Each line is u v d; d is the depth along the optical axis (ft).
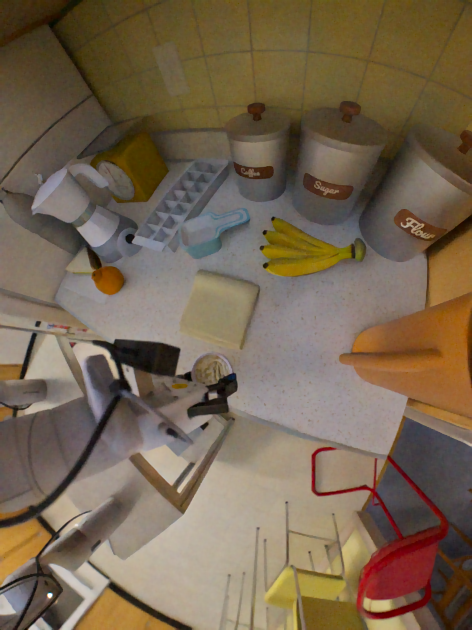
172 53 0.592
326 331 1.034
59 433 0.266
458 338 0.308
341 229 1.186
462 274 0.741
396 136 0.765
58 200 0.689
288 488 3.171
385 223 0.897
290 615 1.801
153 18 0.376
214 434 3.176
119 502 1.108
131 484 1.168
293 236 1.047
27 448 0.197
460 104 0.413
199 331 1.019
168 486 1.272
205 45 0.549
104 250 1.170
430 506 1.216
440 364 0.345
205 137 1.225
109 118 1.050
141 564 2.622
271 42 0.500
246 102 0.898
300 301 1.089
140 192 1.321
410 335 0.505
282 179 1.138
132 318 1.161
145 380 0.547
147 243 1.144
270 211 1.266
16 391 1.093
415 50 0.317
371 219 0.997
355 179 0.785
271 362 1.021
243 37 0.493
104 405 0.314
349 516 2.818
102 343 0.384
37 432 0.233
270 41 0.496
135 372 0.517
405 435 3.181
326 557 2.500
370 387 0.933
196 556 2.739
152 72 0.719
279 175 1.079
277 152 0.892
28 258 0.980
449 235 0.885
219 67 0.680
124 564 2.591
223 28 0.452
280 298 1.103
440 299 0.892
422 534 0.968
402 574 0.770
